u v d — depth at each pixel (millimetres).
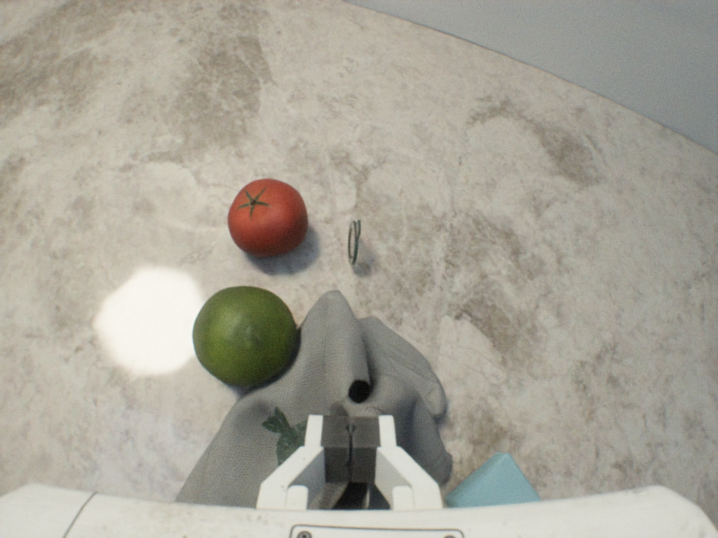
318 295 350
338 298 295
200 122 393
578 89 537
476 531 94
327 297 300
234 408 279
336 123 424
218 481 261
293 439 276
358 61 467
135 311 314
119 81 394
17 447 256
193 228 350
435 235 395
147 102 391
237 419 278
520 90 507
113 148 364
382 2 500
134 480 268
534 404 349
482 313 373
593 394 364
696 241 475
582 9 442
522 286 393
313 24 479
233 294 267
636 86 513
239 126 400
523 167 454
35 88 372
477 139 455
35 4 417
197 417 294
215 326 255
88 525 88
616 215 457
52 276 309
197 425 292
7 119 353
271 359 264
